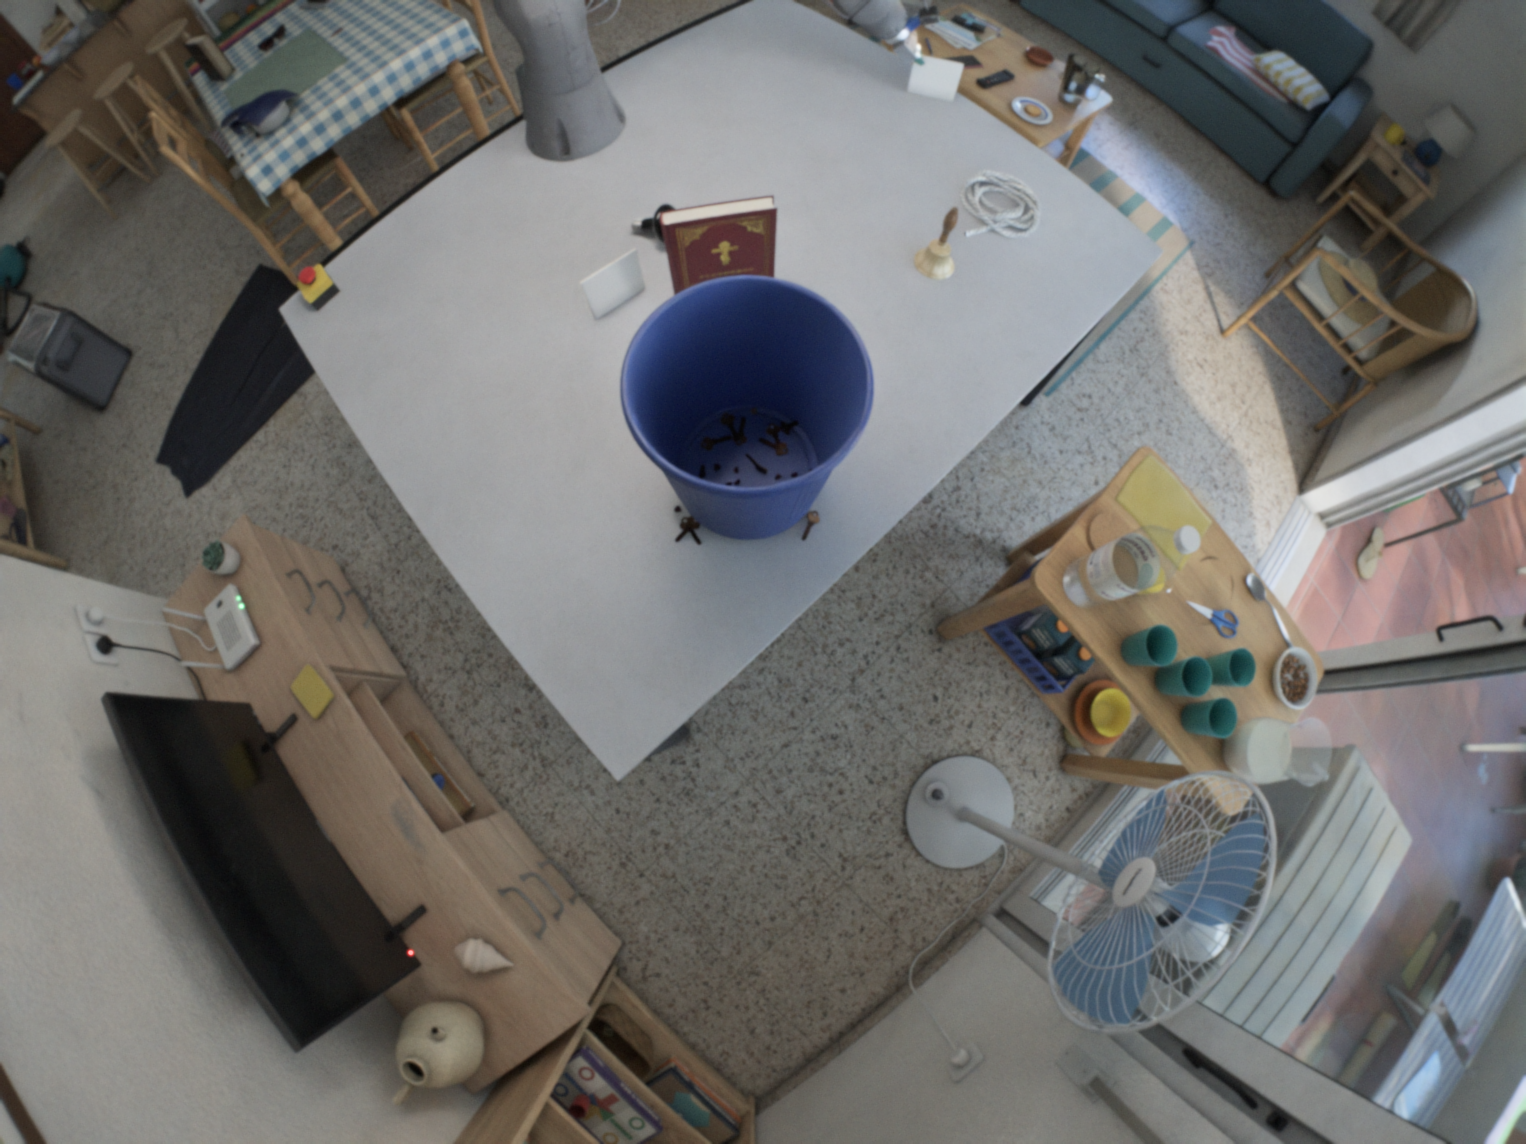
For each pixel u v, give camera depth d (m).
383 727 1.464
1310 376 1.993
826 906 1.619
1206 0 2.006
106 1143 0.367
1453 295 1.336
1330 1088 0.441
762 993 1.562
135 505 1.918
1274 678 1.003
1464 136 1.393
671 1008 1.552
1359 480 1.582
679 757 1.718
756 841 1.664
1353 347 1.590
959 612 1.662
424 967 1.130
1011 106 1.737
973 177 1.177
